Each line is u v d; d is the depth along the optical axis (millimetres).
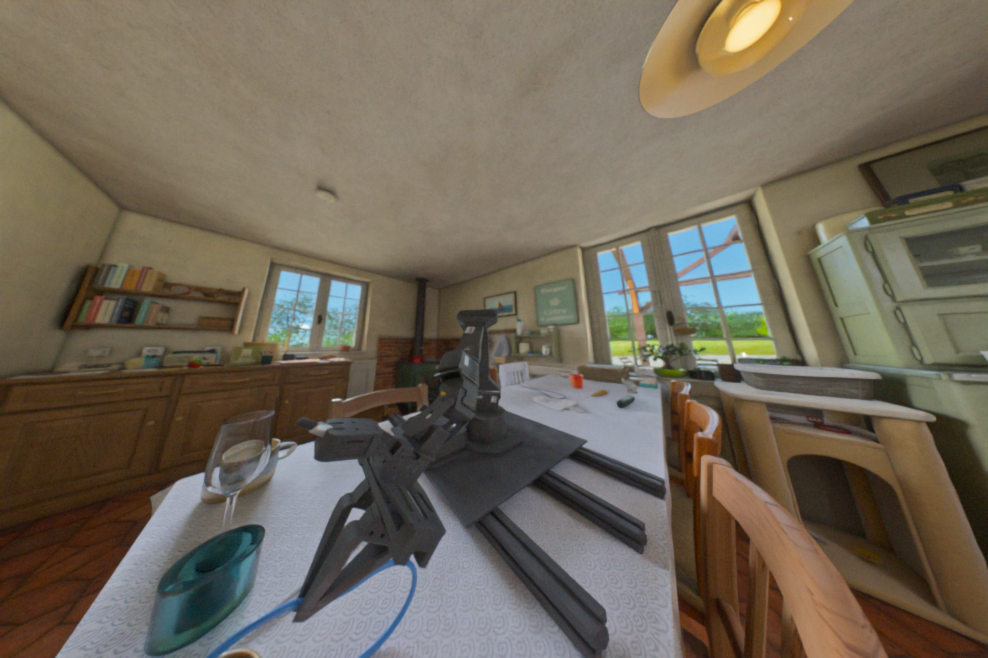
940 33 622
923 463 632
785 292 1169
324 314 2370
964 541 584
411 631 182
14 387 930
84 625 185
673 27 396
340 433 164
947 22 601
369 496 195
